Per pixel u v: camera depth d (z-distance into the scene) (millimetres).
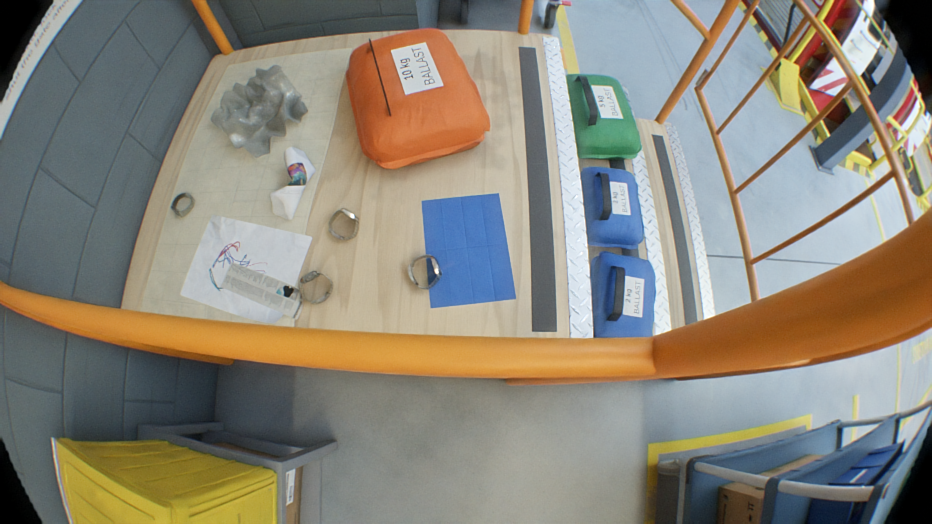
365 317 712
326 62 933
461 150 805
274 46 971
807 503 503
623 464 1069
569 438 1102
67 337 522
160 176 828
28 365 373
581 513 1023
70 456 356
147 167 787
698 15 1817
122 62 595
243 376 1157
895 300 60
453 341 243
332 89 897
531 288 728
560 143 835
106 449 479
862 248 1313
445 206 784
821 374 1127
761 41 1795
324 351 237
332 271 741
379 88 739
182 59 835
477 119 742
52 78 357
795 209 1369
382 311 715
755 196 1383
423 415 1128
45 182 432
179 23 767
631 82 1568
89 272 606
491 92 887
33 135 354
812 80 1615
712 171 1417
